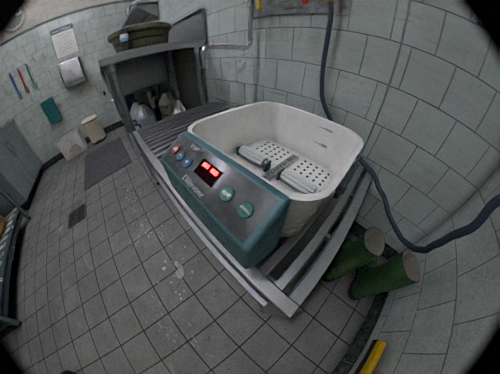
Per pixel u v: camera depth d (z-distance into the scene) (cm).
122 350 38.2
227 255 32.4
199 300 59.2
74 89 123.3
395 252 61.0
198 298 59.8
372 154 53.3
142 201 98.3
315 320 51.9
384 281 38.5
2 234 42.0
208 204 22.9
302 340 46.5
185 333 48.6
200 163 26.6
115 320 47.0
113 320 46.7
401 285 32.2
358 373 23.5
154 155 59.6
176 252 74.9
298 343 45.8
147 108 98.2
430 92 26.1
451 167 29.4
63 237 72.3
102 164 131.4
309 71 54.3
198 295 60.8
